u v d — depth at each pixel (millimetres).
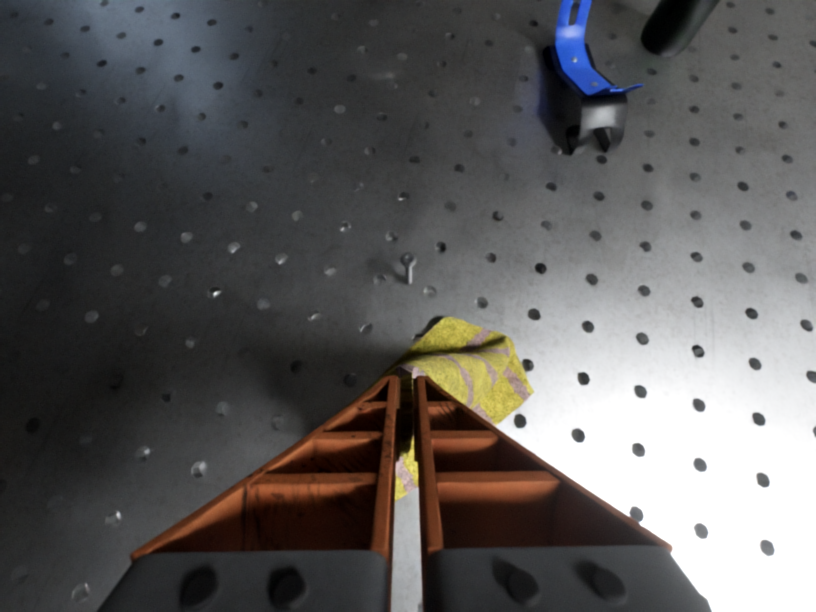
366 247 364
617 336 337
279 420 322
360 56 449
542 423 312
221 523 65
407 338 335
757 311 346
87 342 331
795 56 454
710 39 463
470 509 72
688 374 326
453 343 325
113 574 274
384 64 445
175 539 58
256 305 344
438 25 467
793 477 299
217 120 415
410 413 114
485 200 383
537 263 361
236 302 345
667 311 345
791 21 475
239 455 302
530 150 405
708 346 334
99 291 347
